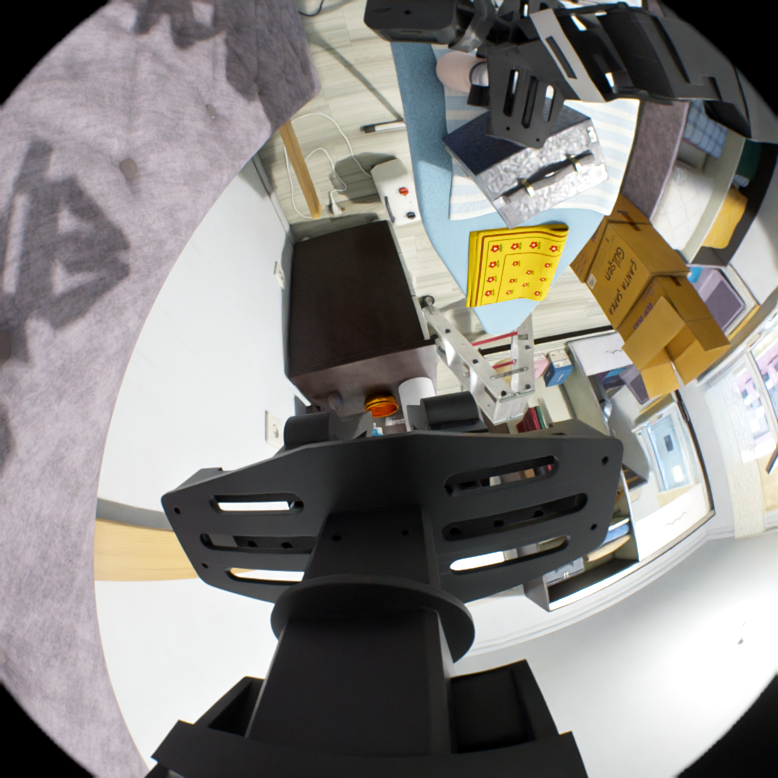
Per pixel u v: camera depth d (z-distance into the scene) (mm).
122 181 143
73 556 100
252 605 435
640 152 753
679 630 777
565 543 79
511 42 66
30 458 85
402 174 892
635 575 1878
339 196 1125
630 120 205
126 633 169
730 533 1319
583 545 77
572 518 75
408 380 1047
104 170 116
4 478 61
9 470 66
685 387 2206
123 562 194
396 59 189
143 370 340
